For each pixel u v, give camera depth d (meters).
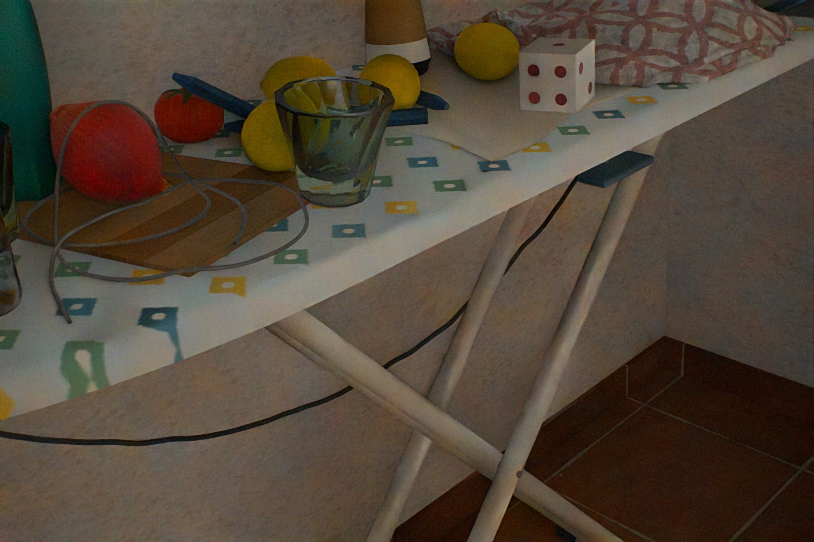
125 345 0.559
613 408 2.021
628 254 1.929
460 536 1.716
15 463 1.117
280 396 1.377
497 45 0.927
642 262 1.975
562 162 0.775
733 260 1.928
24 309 0.599
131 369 0.563
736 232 1.901
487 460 1.046
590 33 0.940
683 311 2.059
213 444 1.315
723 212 1.906
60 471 1.161
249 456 1.366
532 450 1.851
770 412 1.967
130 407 1.207
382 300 1.472
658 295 2.055
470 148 0.793
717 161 1.876
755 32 0.947
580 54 0.840
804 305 1.853
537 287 1.743
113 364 0.556
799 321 1.873
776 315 1.904
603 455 1.886
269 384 1.357
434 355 1.591
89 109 0.698
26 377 0.536
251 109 0.830
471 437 1.015
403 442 1.593
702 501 1.748
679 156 1.932
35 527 1.157
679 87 0.899
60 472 1.161
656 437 1.923
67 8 1.023
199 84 0.831
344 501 1.530
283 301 0.611
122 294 0.607
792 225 1.812
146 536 1.276
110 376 0.557
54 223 0.679
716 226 1.928
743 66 0.932
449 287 1.573
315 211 0.702
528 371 1.792
